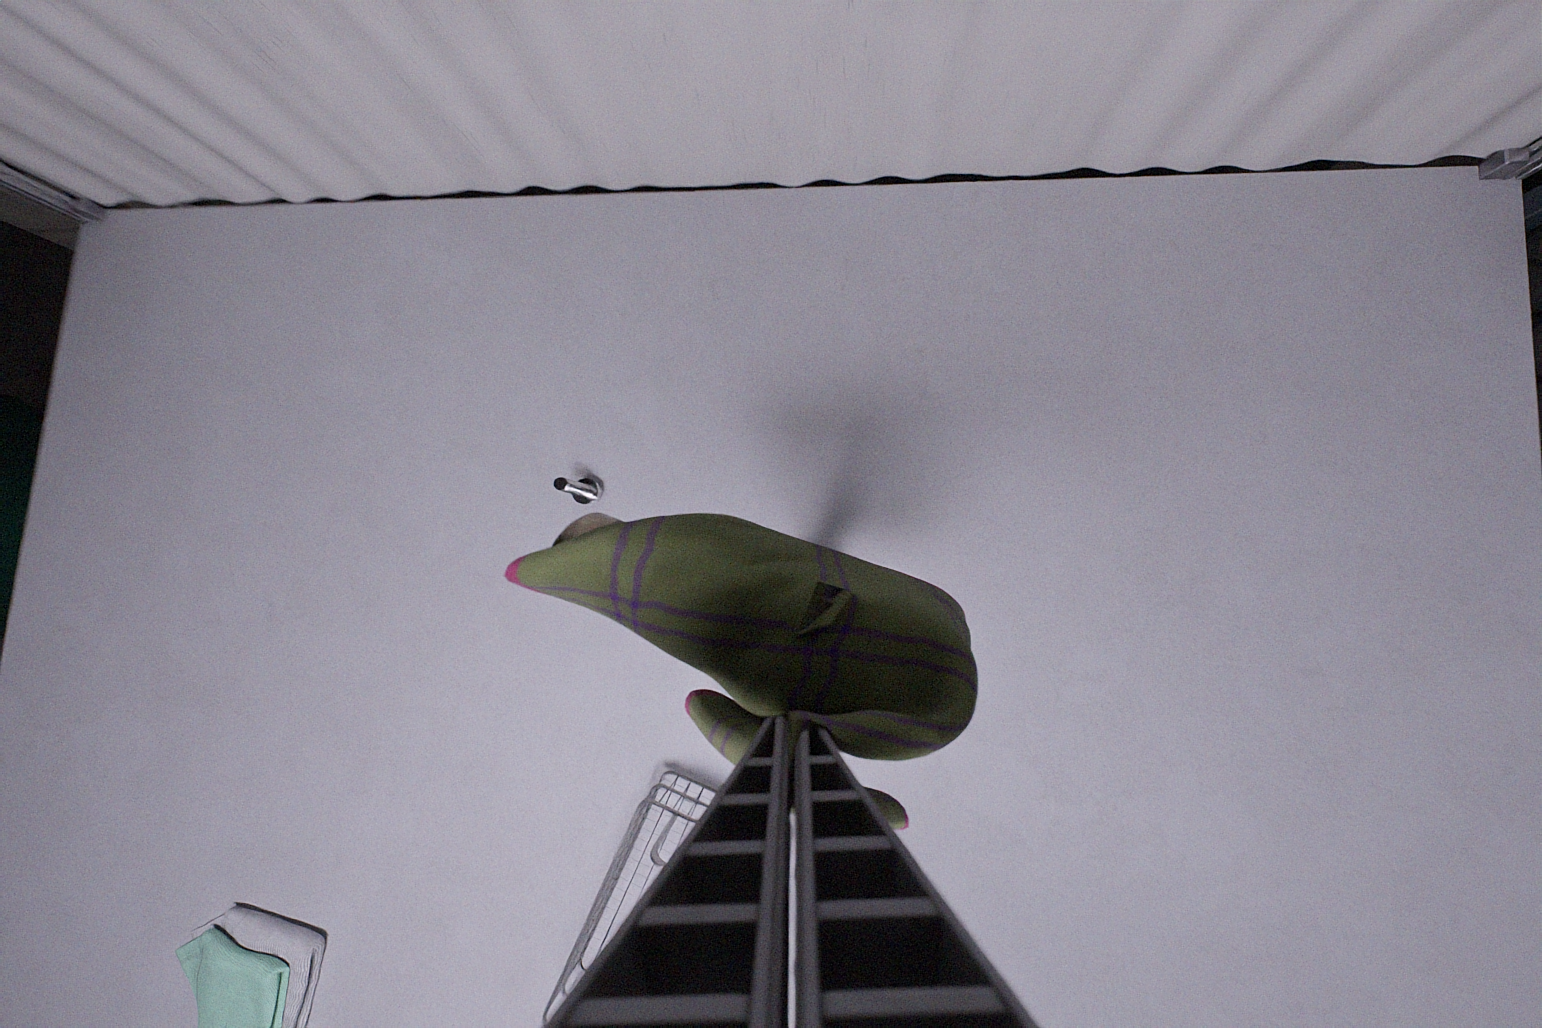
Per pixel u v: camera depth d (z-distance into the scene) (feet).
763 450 1.451
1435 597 1.247
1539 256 1.799
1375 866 1.209
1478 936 1.176
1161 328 1.371
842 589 0.348
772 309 1.487
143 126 1.414
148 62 1.228
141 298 1.716
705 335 1.500
